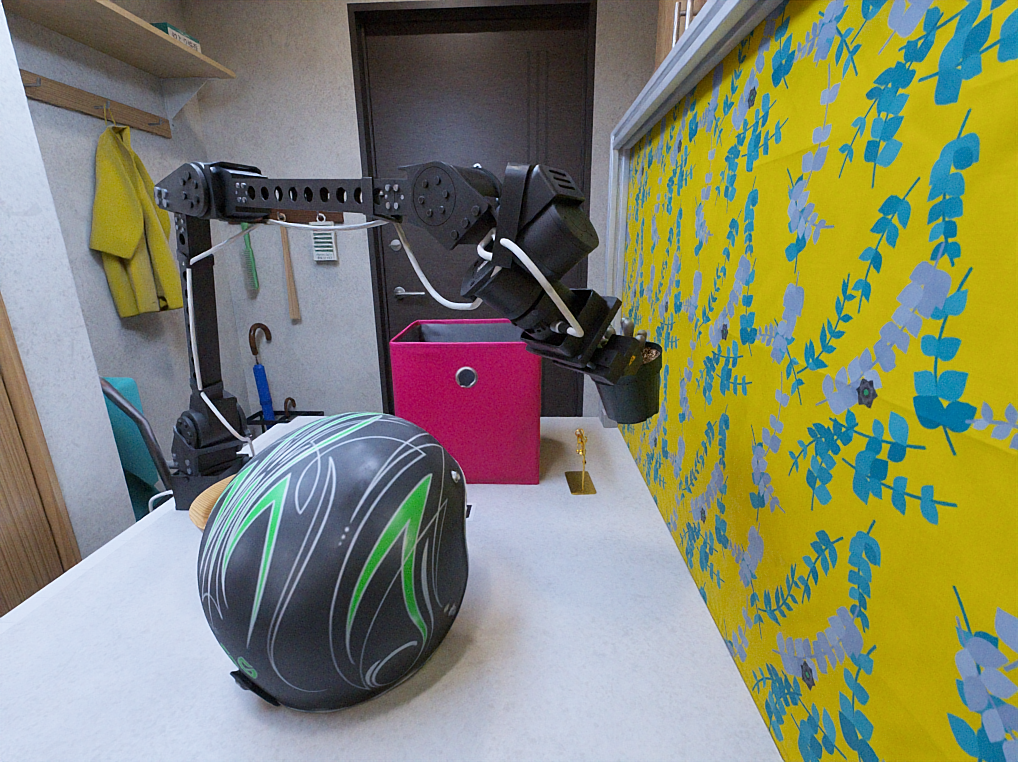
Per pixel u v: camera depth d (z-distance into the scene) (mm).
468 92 1848
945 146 259
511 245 367
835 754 351
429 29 1797
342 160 1868
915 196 279
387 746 435
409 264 2044
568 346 421
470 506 838
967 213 246
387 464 456
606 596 620
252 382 2151
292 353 2102
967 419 246
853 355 332
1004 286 227
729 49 526
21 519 729
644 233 929
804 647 390
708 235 599
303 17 1739
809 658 383
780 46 428
